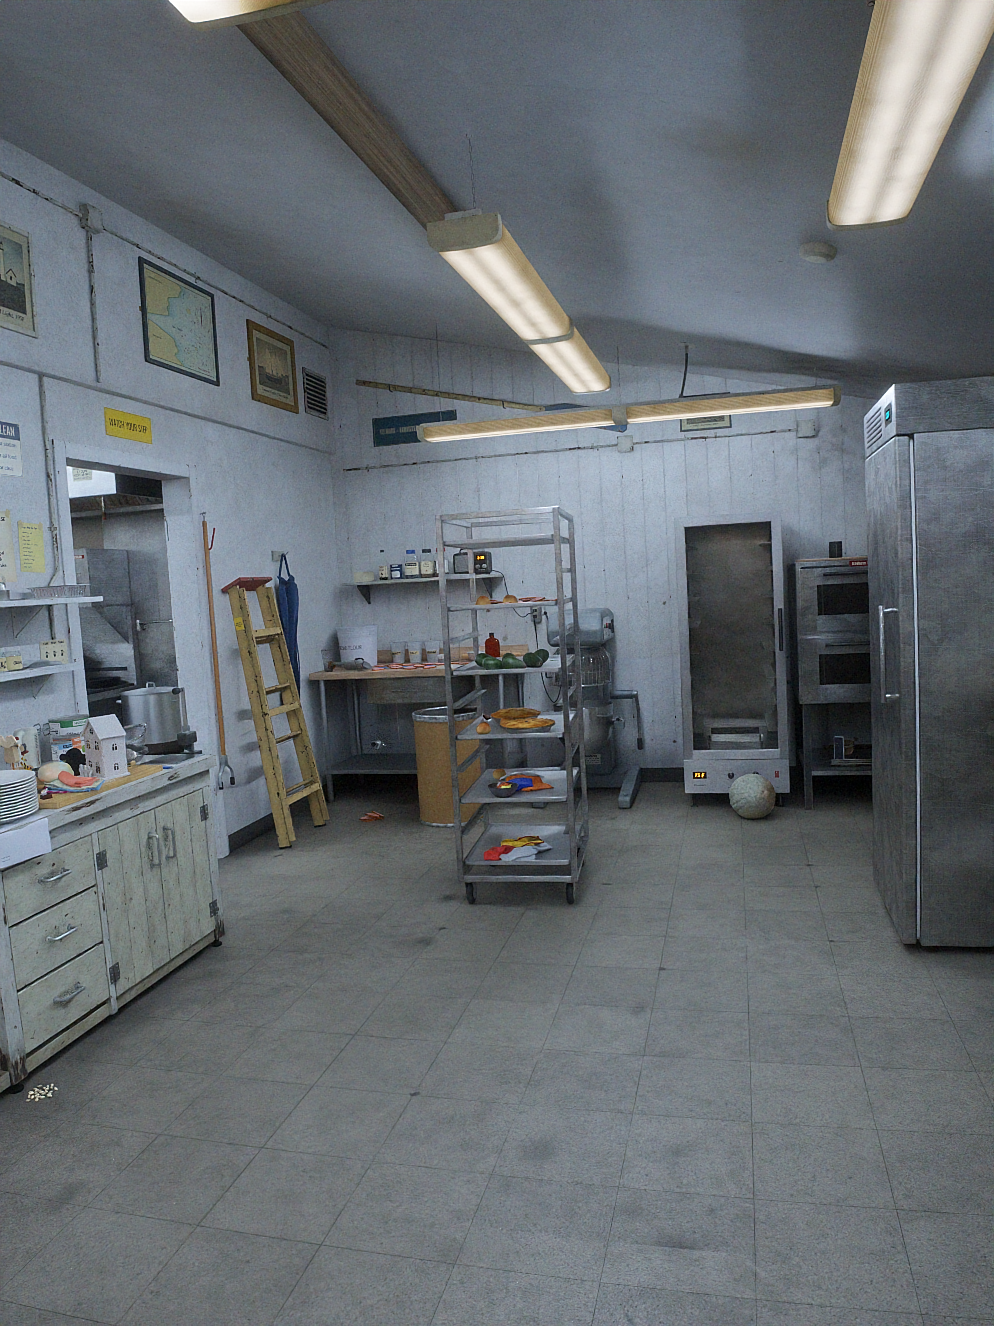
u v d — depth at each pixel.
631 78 2.288
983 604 3.049
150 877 3.274
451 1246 1.916
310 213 3.880
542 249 3.855
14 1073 2.592
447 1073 2.634
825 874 4.142
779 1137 2.226
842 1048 2.626
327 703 6.370
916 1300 1.671
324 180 3.439
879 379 5.083
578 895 4.079
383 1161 2.230
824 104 2.236
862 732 5.851
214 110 2.921
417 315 5.582
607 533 6.123
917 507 3.070
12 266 3.514
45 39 2.557
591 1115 2.379
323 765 6.272
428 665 6.106
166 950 3.345
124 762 3.205
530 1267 1.841
